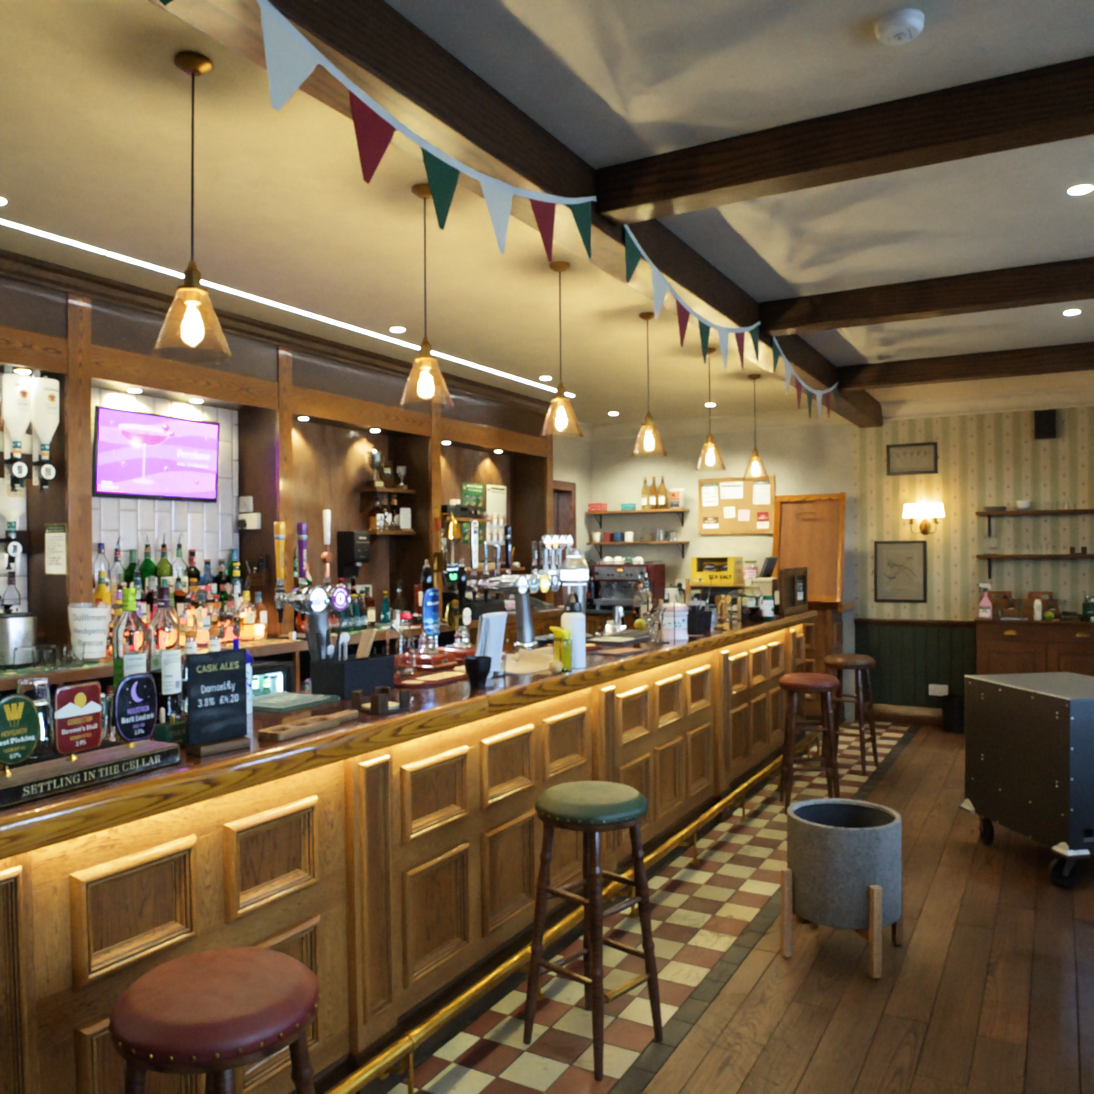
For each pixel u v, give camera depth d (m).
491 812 2.970
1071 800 3.767
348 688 2.727
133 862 1.792
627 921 3.565
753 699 5.492
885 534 7.632
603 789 2.691
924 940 3.339
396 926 2.539
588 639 4.389
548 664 3.496
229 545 5.006
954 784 5.569
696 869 4.146
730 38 2.141
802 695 6.532
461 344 5.330
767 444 8.128
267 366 4.844
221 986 1.464
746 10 2.026
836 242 3.593
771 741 5.798
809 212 3.270
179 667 2.381
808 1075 2.481
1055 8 2.002
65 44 2.117
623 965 3.181
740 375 6.343
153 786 1.741
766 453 8.133
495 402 6.815
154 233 3.410
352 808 2.349
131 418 4.390
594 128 2.607
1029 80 2.266
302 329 4.925
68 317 3.841
